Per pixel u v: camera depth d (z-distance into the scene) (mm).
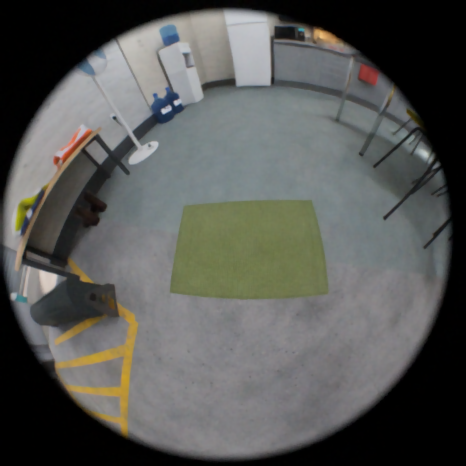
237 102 1200
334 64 721
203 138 876
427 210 337
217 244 521
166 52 681
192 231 561
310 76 1114
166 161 830
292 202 539
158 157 883
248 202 573
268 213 537
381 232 405
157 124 1315
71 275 523
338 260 415
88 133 469
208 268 489
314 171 594
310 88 1345
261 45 815
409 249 326
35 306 269
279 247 476
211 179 669
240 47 906
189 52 806
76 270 615
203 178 682
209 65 1560
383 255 368
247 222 536
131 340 408
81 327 445
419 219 348
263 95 1273
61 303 263
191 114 1216
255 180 620
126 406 245
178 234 567
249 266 469
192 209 607
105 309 403
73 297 284
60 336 418
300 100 1115
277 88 1475
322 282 398
